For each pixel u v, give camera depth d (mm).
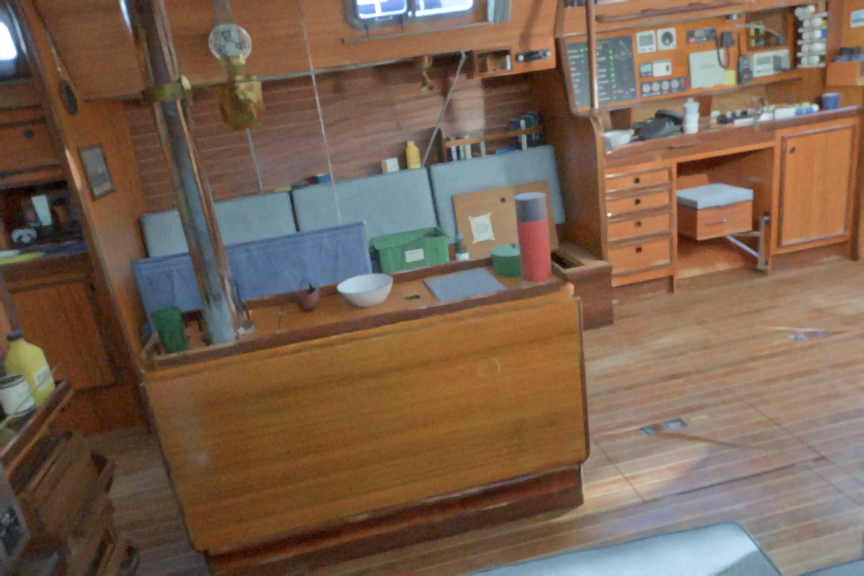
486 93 3707
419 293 1833
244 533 1696
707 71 3575
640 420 2339
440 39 3042
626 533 1801
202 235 1601
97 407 2728
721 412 2317
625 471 2068
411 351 1631
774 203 3412
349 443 1675
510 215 3433
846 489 1849
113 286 2603
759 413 2278
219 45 2723
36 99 2574
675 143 3184
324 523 1721
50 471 1607
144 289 2697
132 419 2773
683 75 3588
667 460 2093
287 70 2926
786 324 2931
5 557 1205
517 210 1673
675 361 2736
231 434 1606
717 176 3843
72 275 2551
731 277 3595
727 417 2282
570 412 1776
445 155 3502
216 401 1572
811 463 1979
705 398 2422
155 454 2588
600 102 3531
